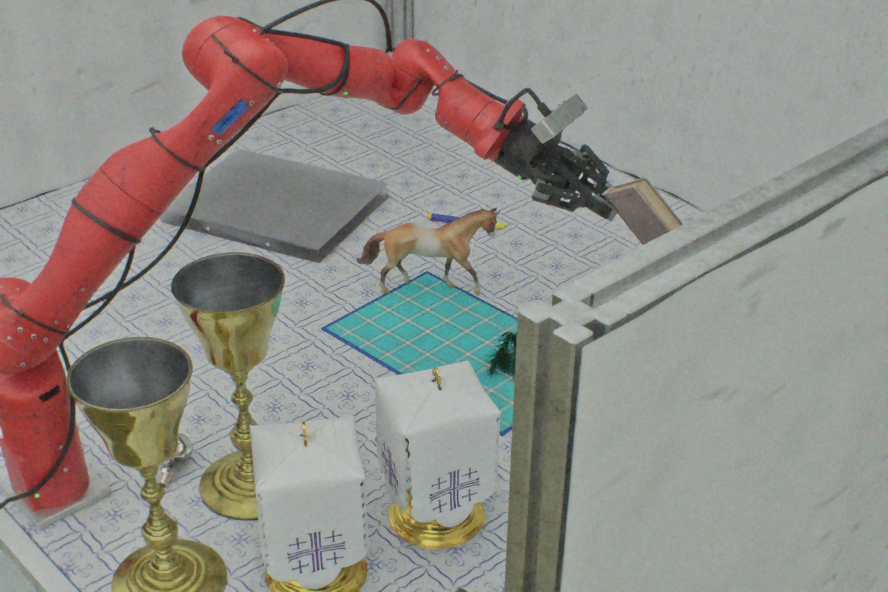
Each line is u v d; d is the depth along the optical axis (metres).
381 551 1.632
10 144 2.285
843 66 1.995
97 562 1.610
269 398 1.886
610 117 2.432
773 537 0.933
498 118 1.641
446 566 1.611
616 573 0.778
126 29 2.335
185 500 1.706
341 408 1.868
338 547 1.491
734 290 0.712
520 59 2.554
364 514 1.510
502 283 2.141
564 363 0.648
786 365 0.801
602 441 0.687
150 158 1.462
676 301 0.675
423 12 2.721
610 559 0.762
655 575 0.827
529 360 0.669
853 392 0.899
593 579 0.759
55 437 1.611
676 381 0.718
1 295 1.503
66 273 1.482
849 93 2.010
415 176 2.440
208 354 1.557
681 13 2.195
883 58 1.940
